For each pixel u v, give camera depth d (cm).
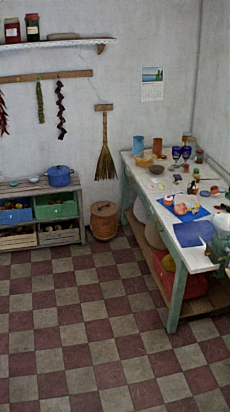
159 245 286.5
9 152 293.5
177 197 236.2
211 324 242.5
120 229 350.6
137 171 279.8
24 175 309.1
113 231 325.2
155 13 256.6
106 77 278.1
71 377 204.9
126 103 294.9
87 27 251.8
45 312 253.8
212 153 287.9
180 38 272.7
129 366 212.9
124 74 280.1
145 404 188.0
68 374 206.8
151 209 247.2
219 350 221.5
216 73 259.4
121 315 252.4
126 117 302.1
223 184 260.7
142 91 291.8
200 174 275.7
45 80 267.4
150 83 289.4
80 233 334.6
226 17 227.7
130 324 244.6
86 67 269.6
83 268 298.8
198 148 310.1
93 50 263.1
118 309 257.6
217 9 237.3
